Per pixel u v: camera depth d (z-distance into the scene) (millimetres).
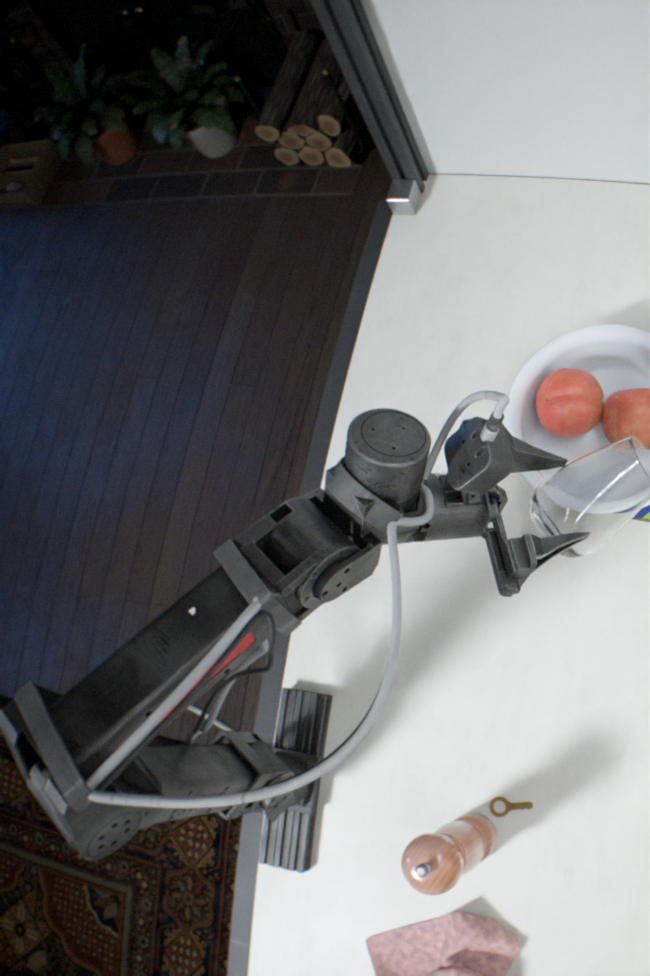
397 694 860
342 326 980
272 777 686
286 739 827
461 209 1020
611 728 850
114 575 1715
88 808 382
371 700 859
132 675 434
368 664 869
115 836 453
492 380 954
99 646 1672
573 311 977
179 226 1969
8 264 1967
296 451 1788
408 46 795
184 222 1972
